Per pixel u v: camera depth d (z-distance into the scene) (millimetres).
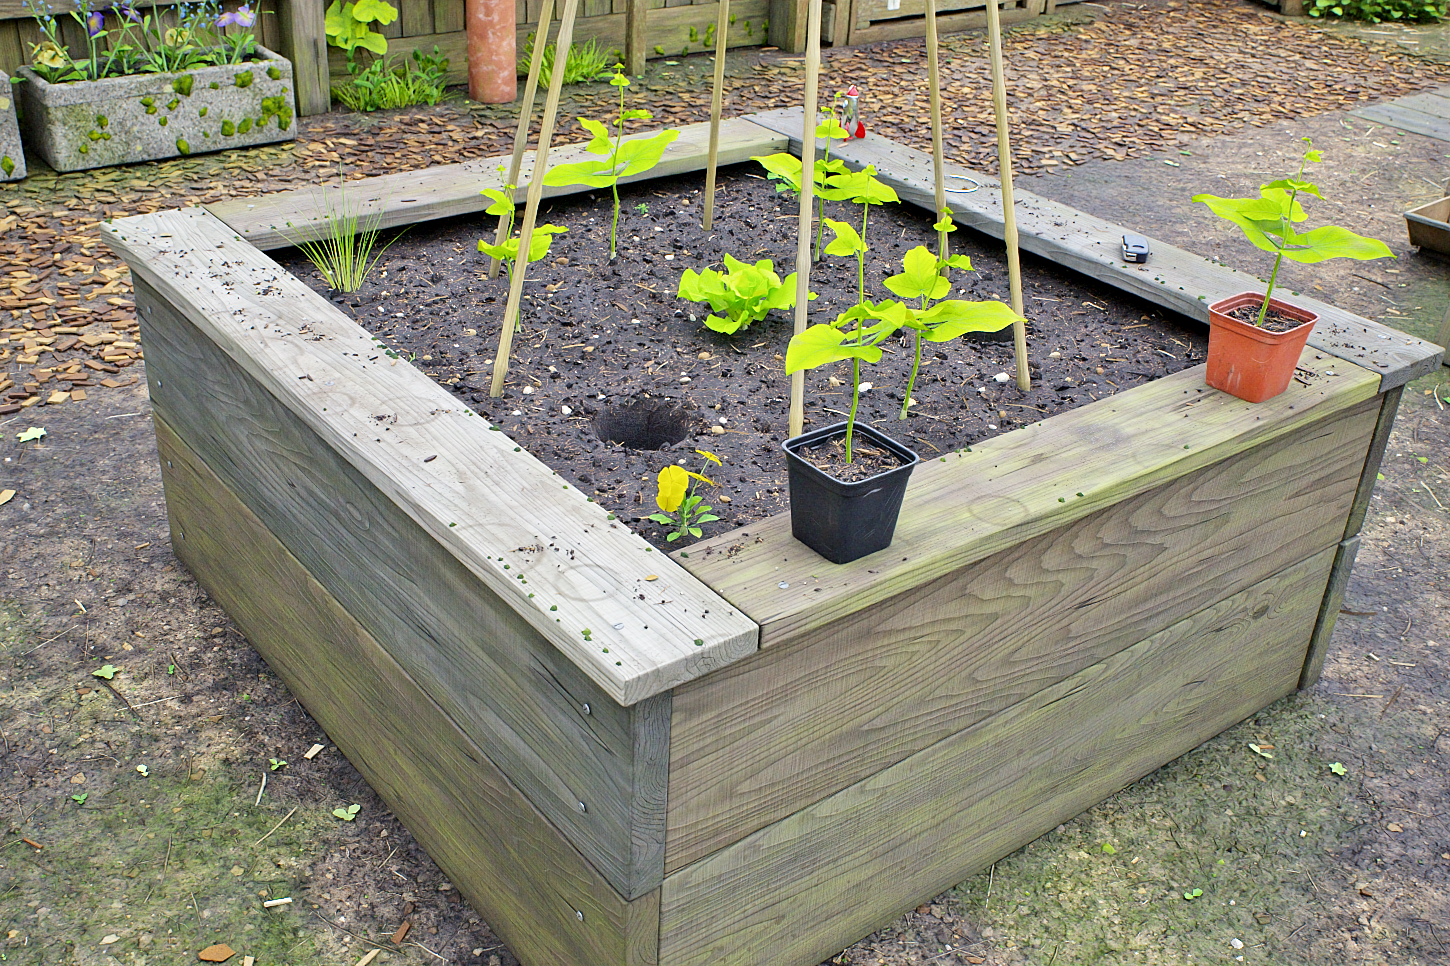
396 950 1518
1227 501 1638
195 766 1737
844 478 1261
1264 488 1678
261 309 1685
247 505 1804
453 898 1579
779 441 1604
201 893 1570
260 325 1648
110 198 3359
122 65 3637
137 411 2486
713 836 1320
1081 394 1744
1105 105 4489
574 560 1267
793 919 1461
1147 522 1552
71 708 1819
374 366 1573
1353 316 1826
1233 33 5393
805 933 1485
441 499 1343
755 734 1296
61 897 1554
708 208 2120
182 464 1971
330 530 1603
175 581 2063
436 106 4110
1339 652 2052
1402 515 2405
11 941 1501
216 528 1928
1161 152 4084
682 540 1416
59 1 3528
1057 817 1711
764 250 2096
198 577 2056
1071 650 1567
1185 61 5002
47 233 3167
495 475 1386
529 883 1433
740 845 1355
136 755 1753
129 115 3510
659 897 1310
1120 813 1750
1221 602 1737
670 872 1304
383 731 1640
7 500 2221
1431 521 2390
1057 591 1501
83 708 1819
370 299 1888
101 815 1664
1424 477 2512
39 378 2584
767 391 1709
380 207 1994
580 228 2132
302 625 1761
